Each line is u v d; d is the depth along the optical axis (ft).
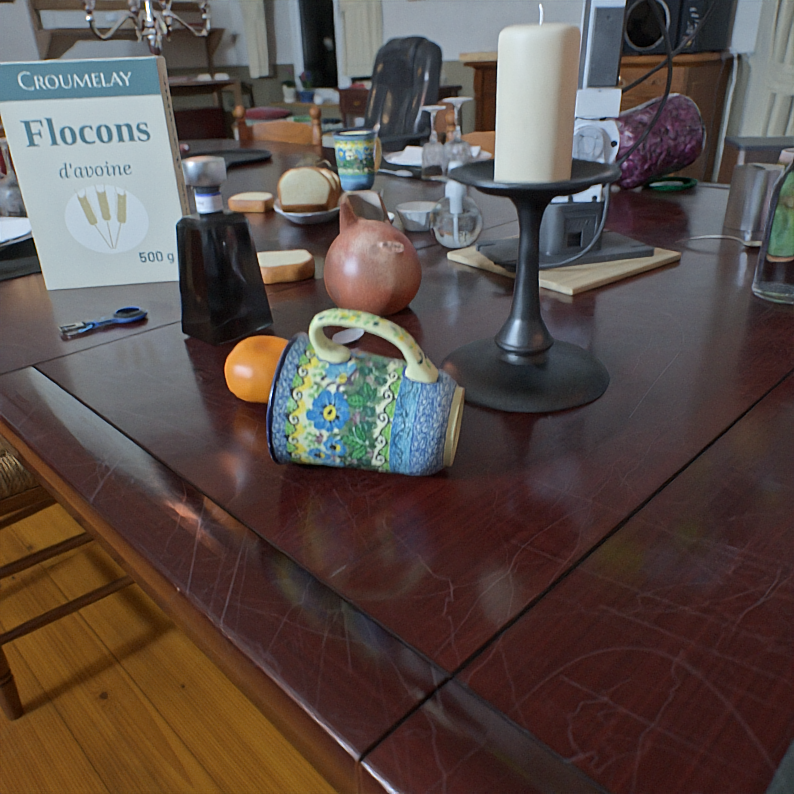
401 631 1.158
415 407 1.439
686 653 1.096
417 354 1.449
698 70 10.880
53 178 2.788
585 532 1.376
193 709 3.974
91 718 3.943
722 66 11.430
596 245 2.989
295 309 2.641
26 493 3.588
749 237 3.359
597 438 1.701
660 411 1.814
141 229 2.923
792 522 1.381
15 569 3.673
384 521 1.431
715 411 1.803
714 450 1.633
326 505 1.488
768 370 2.014
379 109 11.246
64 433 1.819
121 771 3.642
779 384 1.932
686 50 10.820
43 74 2.625
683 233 3.473
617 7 2.572
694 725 0.980
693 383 1.955
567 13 13.361
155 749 3.752
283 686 1.070
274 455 1.518
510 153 1.712
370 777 0.939
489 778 0.920
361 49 16.783
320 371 1.476
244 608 1.219
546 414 1.821
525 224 1.833
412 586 1.254
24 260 3.414
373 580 1.272
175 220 2.926
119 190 2.842
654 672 1.065
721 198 4.200
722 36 11.153
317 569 1.305
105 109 2.707
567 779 0.915
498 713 1.013
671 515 1.415
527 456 1.638
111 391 2.041
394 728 0.997
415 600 1.222
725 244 3.260
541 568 1.285
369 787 0.947
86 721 3.926
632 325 2.371
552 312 2.513
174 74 20.092
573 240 2.990
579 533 1.373
